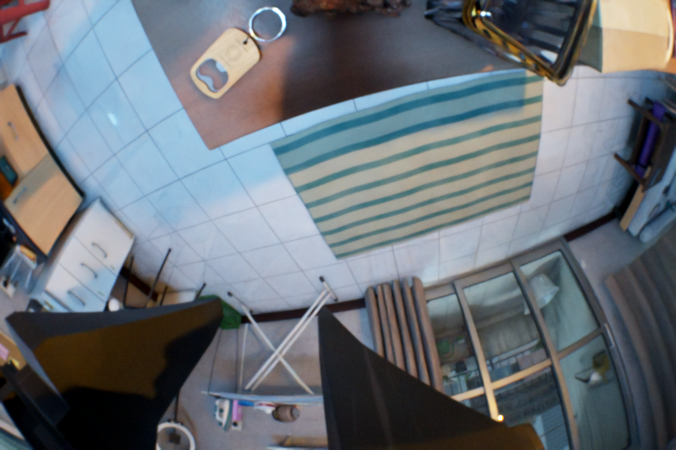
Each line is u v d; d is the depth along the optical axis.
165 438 1.206
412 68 0.201
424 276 1.816
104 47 0.610
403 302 1.797
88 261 0.935
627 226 1.305
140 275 1.702
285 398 1.164
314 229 1.401
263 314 2.090
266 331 1.974
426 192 1.261
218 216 1.299
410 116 0.981
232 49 0.174
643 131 0.781
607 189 1.332
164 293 1.752
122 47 0.640
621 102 0.818
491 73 0.844
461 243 1.580
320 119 0.983
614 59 0.107
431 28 0.175
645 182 0.807
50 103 0.666
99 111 0.797
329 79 0.207
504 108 0.945
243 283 1.753
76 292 0.796
